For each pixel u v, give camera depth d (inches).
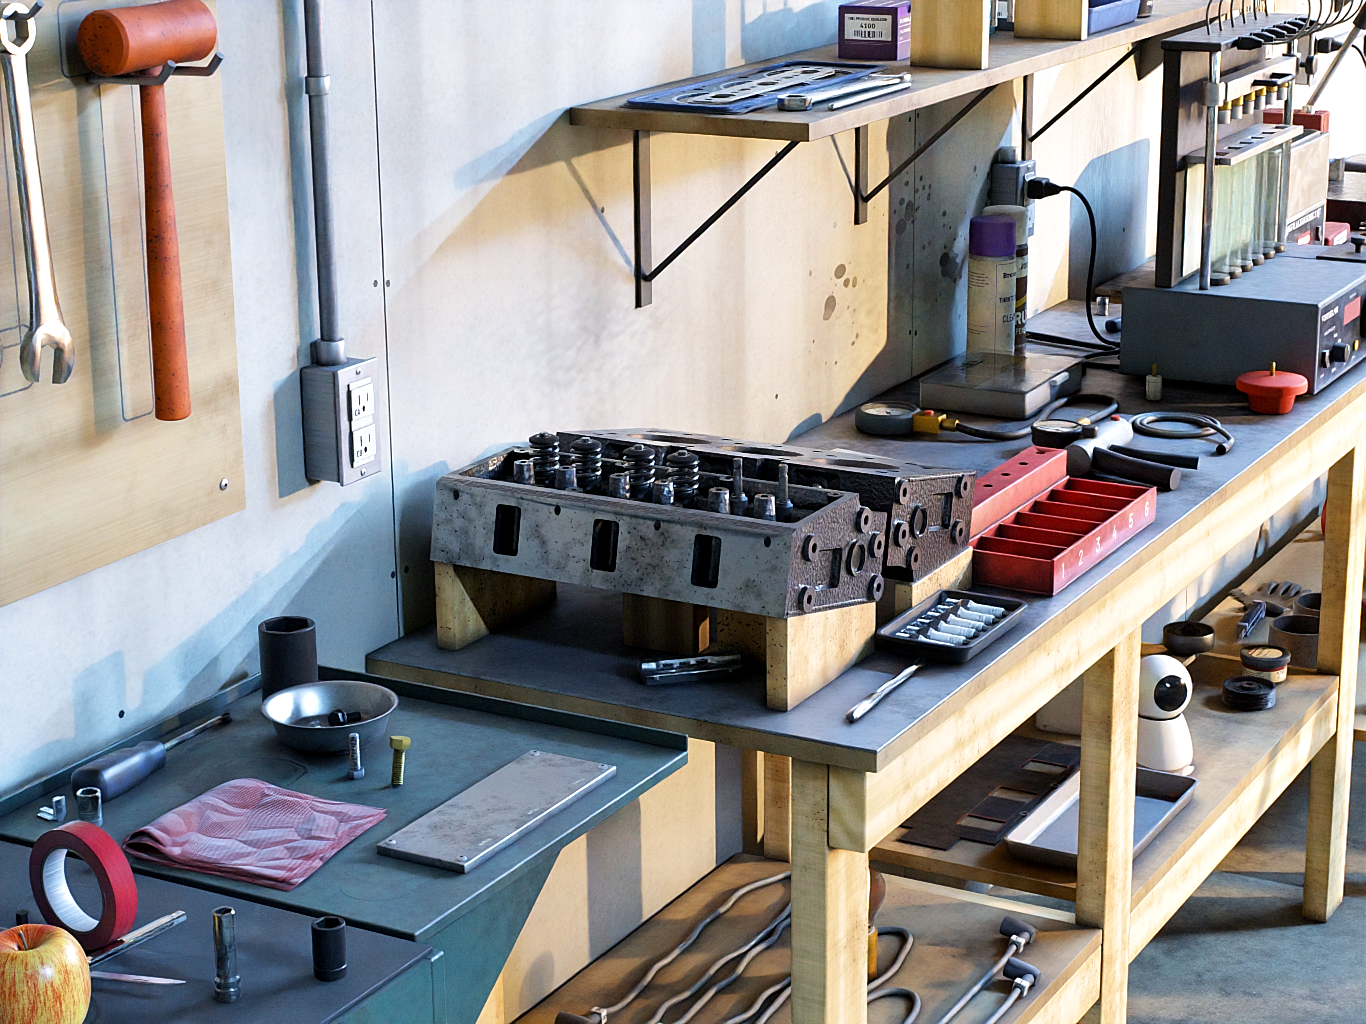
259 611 97.31
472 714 91.09
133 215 87.34
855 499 99.71
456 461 107.38
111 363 87.33
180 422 90.78
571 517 99.72
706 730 96.55
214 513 93.02
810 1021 98.57
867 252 138.57
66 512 86.37
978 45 120.89
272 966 72.88
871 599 102.05
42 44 82.64
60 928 69.17
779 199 129.11
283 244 95.74
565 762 85.97
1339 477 154.20
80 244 85.31
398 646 104.28
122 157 86.51
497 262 108.11
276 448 96.93
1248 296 139.90
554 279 112.09
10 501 84.03
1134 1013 150.85
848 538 99.62
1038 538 113.20
